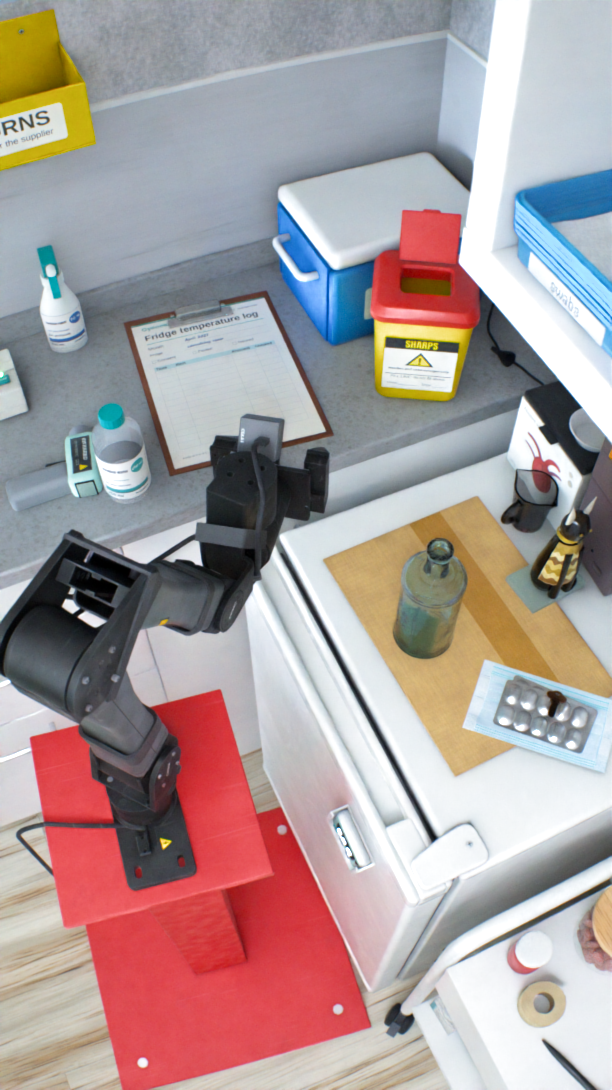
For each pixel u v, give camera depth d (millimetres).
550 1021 1027
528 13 525
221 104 1229
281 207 1342
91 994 1667
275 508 929
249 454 917
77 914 934
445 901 1105
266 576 1243
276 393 1308
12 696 1400
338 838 1159
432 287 1270
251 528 908
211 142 1273
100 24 1071
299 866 1802
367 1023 1624
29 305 1365
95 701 686
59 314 1306
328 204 1296
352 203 1297
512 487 1290
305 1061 1596
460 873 980
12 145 1019
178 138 1246
